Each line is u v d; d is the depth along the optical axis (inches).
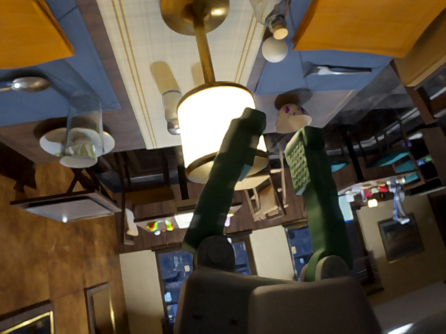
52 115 18.63
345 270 5.04
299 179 6.50
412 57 21.47
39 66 13.81
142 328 114.82
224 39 15.49
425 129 133.81
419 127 134.86
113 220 124.43
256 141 6.16
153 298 120.08
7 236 43.97
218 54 16.73
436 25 18.76
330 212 5.77
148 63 16.11
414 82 22.12
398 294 138.80
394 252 146.17
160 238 129.18
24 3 9.28
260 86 21.21
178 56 16.13
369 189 116.53
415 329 101.19
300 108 24.43
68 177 77.37
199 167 8.87
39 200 41.07
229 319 3.67
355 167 116.33
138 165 112.85
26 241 49.68
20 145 21.70
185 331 3.51
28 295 46.96
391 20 15.12
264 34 15.69
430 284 143.77
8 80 14.15
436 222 158.00
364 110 102.35
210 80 10.91
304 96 24.42
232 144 6.02
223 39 15.47
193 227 4.83
